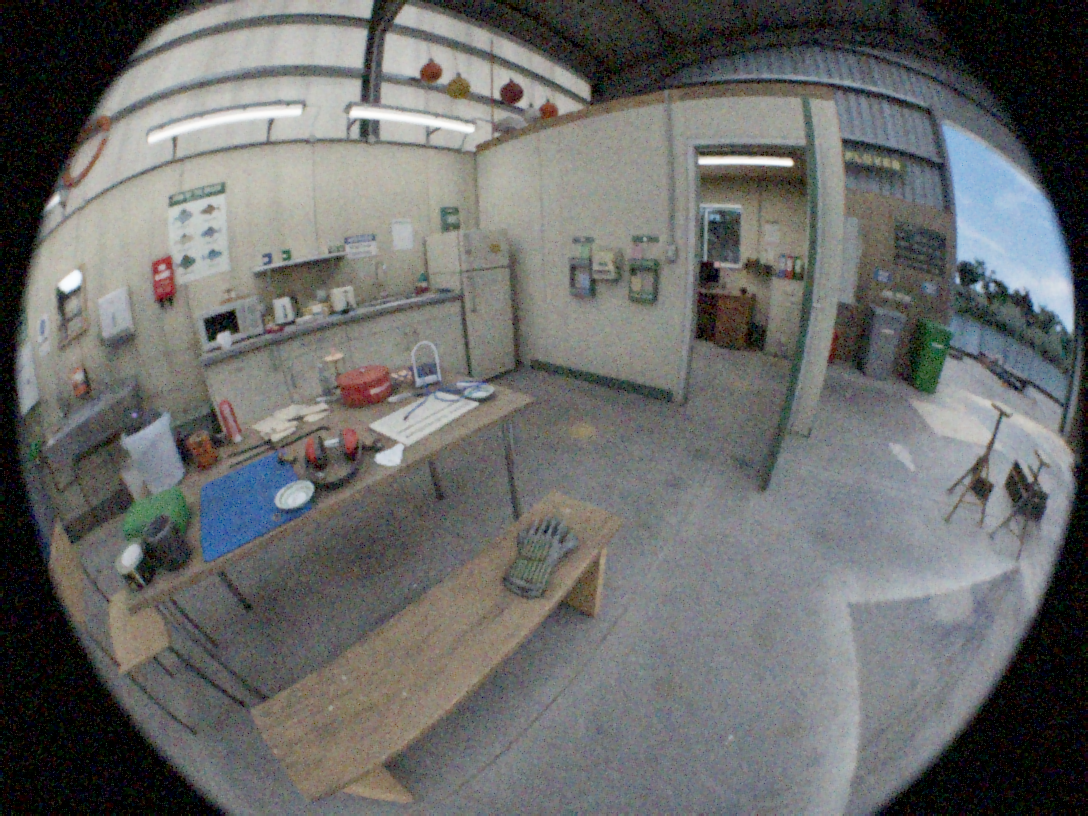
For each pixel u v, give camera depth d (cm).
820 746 38.5
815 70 237.7
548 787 49.1
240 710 45.1
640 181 223.8
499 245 297.1
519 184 292.6
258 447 79.5
